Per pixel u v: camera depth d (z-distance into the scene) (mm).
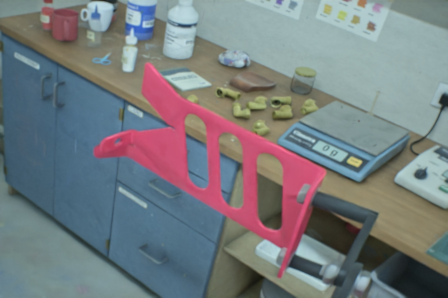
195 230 1896
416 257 1384
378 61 1893
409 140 1826
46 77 2097
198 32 2321
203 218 1844
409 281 1862
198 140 1730
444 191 1527
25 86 2204
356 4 1866
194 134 1700
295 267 1109
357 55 1931
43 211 2588
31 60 2117
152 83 1237
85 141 2091
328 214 2104
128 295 2252
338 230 2035
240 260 1857
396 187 1588
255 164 1146
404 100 1886
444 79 1781
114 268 2361
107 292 2249
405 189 1586
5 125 2403
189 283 2015
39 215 2562
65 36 2022
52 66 2050
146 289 2291
